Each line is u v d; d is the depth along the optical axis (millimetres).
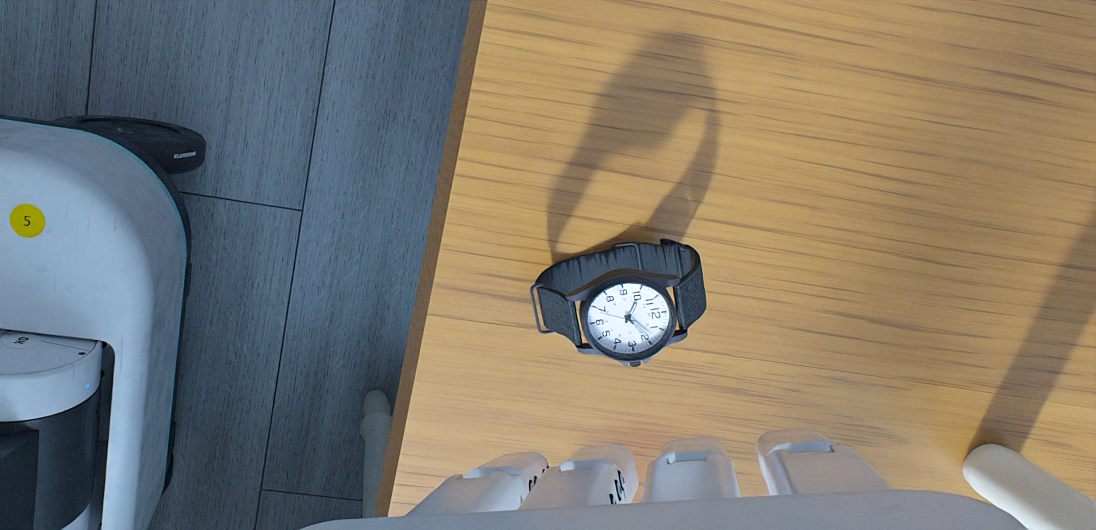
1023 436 282
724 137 247
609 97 242
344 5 955
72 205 609
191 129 976
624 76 240
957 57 247
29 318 627
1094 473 287
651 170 248
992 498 271
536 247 251
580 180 247
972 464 278
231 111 974
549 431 267
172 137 859
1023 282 267
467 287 253
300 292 1036
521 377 262
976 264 264
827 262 260
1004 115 253
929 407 276
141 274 633
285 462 1093
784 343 266
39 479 594
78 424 613
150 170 748
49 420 587
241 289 1029
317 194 1007
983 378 275
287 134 986
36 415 580
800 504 74
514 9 233
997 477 268
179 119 972
